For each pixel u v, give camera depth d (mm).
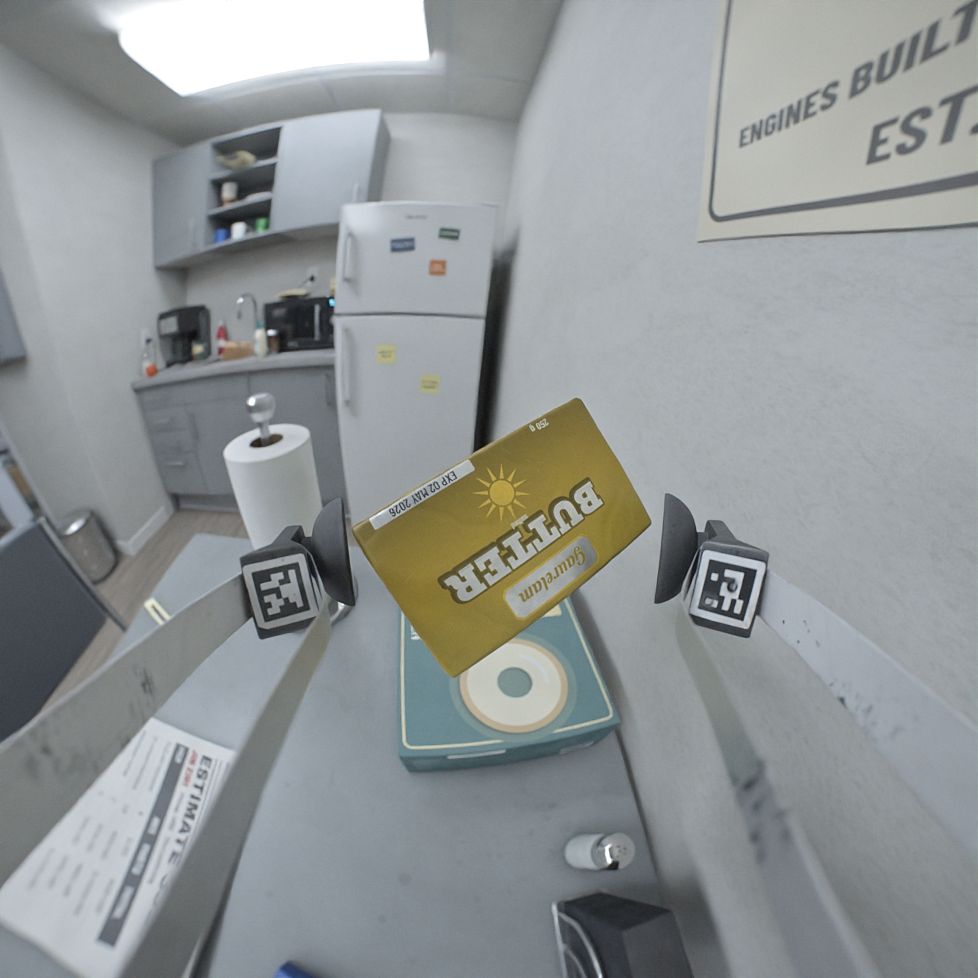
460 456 1453
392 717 291
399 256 971
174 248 875
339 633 371
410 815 202
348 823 181
